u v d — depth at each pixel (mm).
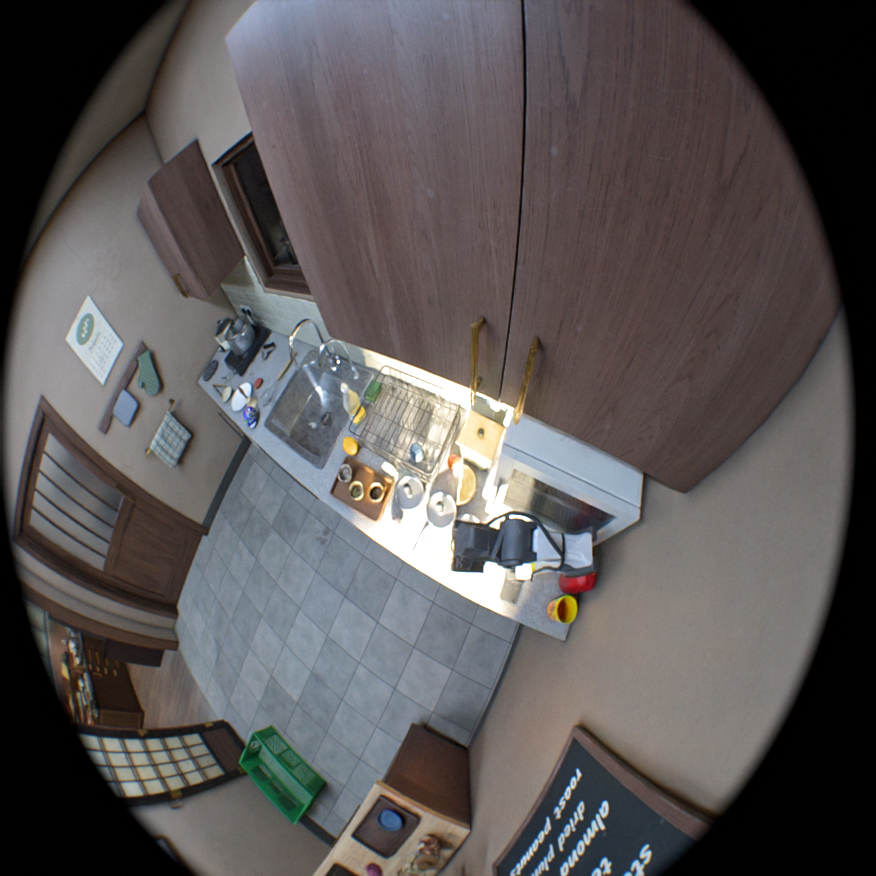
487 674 1411
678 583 327
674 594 327
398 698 1396
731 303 150
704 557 273
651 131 113
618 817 115
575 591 746
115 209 539
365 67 184
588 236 237
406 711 1349
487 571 930
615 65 89
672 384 281
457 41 139
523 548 471
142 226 810
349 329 633
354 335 641
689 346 229
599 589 689
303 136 282
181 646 1495
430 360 567
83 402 667
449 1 102
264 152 318
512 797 449
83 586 563
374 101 220
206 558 1926
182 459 1668
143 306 1038
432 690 1405
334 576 1813
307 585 1794
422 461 1156
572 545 505
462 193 281
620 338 298
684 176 117
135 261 858
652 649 322
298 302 1291
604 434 439
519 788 456
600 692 421
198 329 1573
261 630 1635
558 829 198
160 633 1334
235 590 1787
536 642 1068
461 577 934
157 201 568
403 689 1423
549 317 348
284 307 1401
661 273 204
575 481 585
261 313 1627
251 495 2180
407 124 235
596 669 493
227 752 911
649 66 67
